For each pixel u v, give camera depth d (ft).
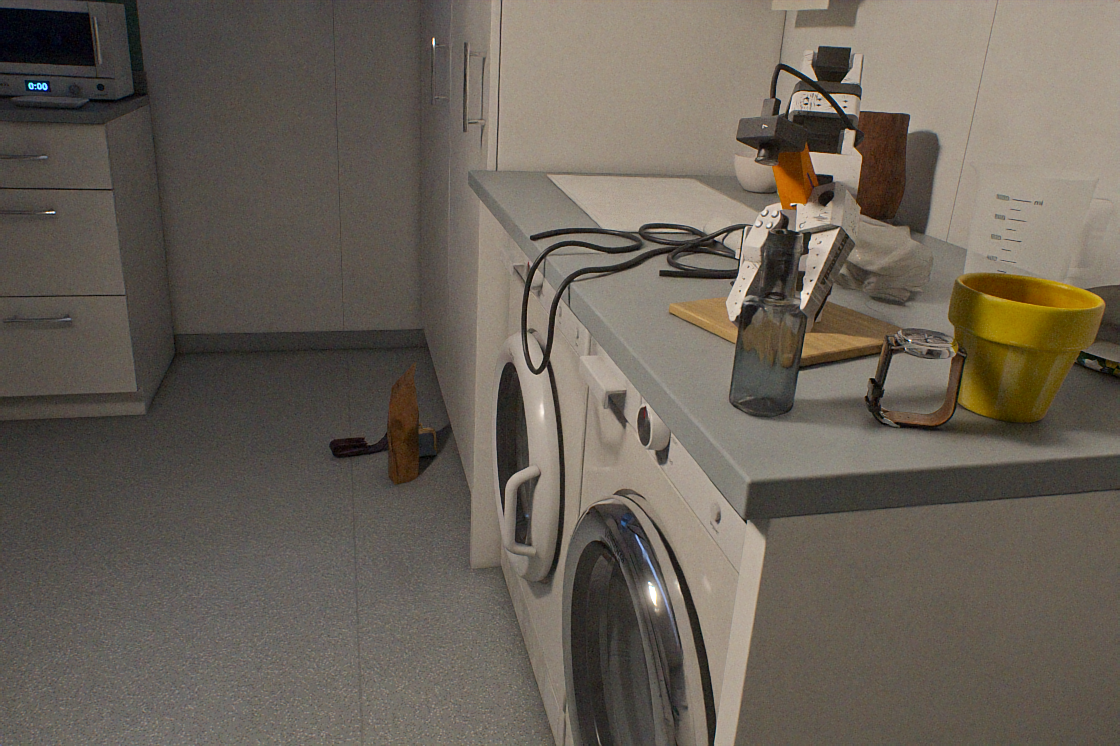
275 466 7.935
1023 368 2.113
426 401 9.515
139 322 8.644
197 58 9.402
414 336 11.050
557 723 4.871
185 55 9.365
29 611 5.845
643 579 2.936
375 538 6.919
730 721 2.105
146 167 9.188
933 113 4.413
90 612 5.872
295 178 10.075
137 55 9.246
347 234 10.441
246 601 6.079
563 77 5.612
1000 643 2.192
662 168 5.987
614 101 5.745
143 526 6.887
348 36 9.681
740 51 5.829
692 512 2.843
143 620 5.826
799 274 2.582
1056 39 3.646
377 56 9.825
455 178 7.293
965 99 4.185
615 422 3.619
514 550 4.611
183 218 9.938
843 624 2.038
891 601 2.049
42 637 5.612
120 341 8.280
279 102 9.750
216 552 6.612
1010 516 2.044
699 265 3.564
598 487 3.898
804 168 2.076
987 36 4.031
